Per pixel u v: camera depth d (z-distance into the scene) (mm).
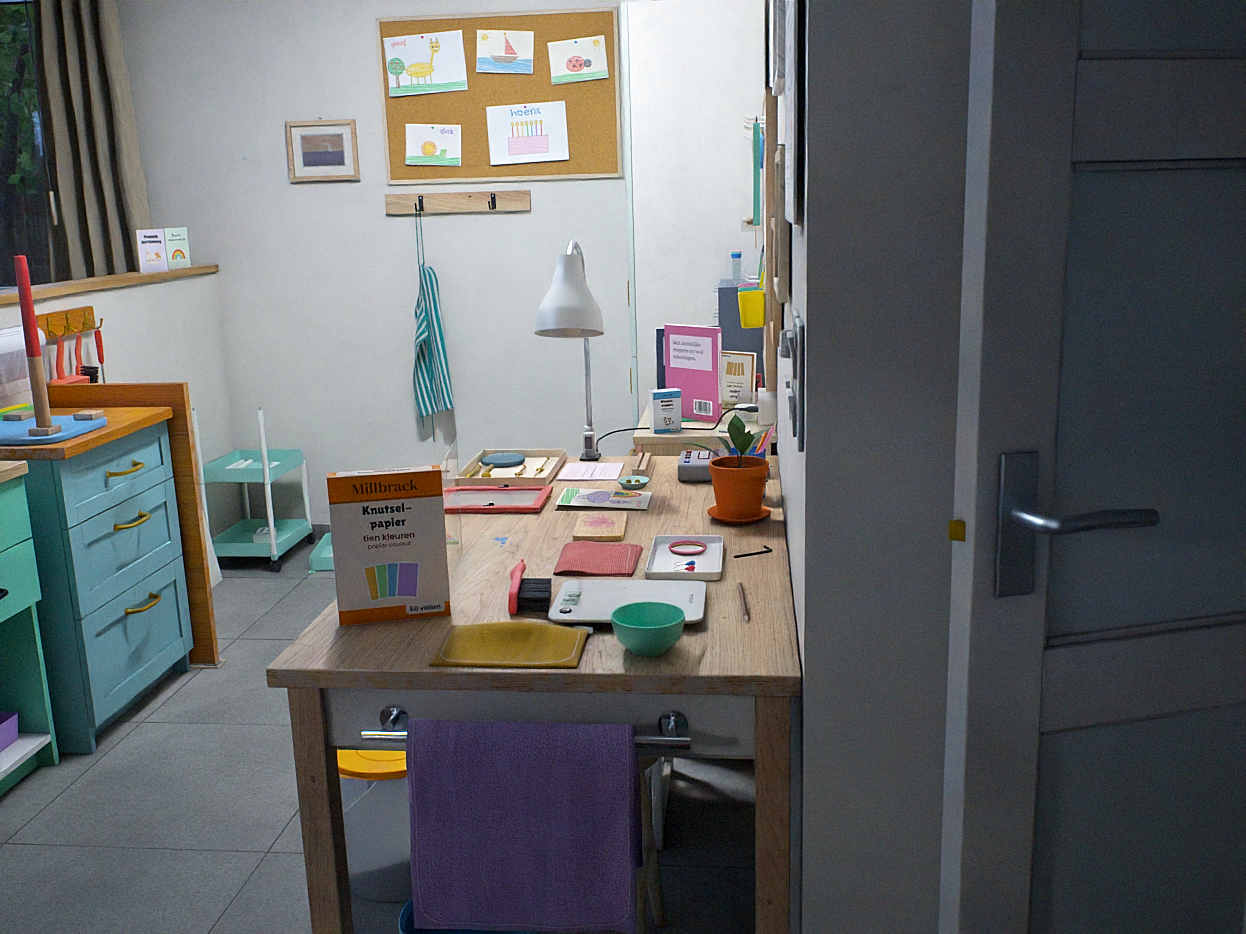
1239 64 1095
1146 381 1164
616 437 4581
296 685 1536
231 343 4659
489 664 1516
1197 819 1301
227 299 4619
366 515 1650
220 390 4635
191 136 4486
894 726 1440
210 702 3267
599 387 4542
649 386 3684
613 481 2473
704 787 2721
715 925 2210
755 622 1645
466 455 4662
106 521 3015
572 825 1473
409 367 4604
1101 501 1181
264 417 4715
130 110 4361
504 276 4483
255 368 4672
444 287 4517
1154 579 1217
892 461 1365
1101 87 1066
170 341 4236
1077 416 1153
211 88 4437
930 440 1355
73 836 2591
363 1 4305
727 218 3541
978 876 1223
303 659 1560
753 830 2533
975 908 1231
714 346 2794
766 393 2747
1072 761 1242
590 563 1902
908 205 1298
